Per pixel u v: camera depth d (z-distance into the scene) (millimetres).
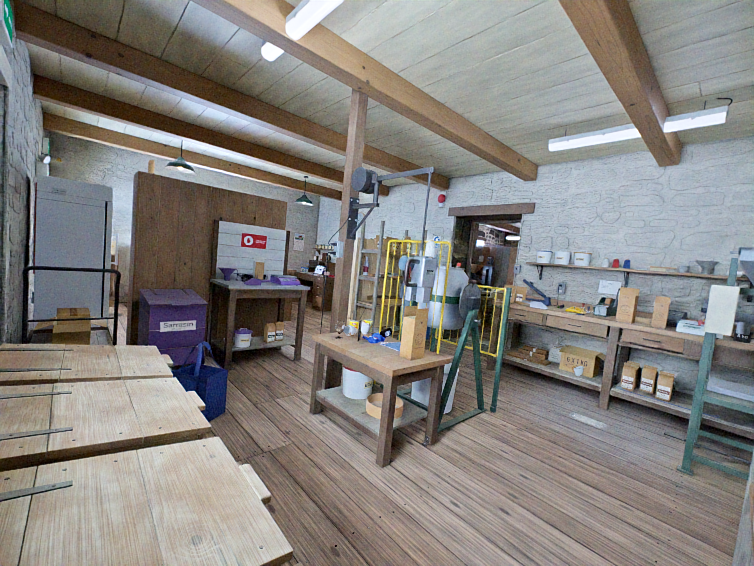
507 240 15128
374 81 2521
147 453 822
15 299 2688
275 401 2750
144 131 4789
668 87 2502
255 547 610
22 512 593
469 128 3393
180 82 2917
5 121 2109
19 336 2924
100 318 2681
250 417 2444
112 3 2198
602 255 3959
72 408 965
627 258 3774
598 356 3510
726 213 3218
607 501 1909
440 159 4702
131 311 3245
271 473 1856
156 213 3279
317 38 2172
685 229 3429
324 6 1775
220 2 1807
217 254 3632
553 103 2891
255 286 3362
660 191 3585
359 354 2164
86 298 3409
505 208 4853
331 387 2771
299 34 2023
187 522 637
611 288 3871
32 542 541
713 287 2080
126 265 6051
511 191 4807
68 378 1158
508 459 2235
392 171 4826
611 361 3263
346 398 2486
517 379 3952
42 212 3125
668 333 2937
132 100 3732
